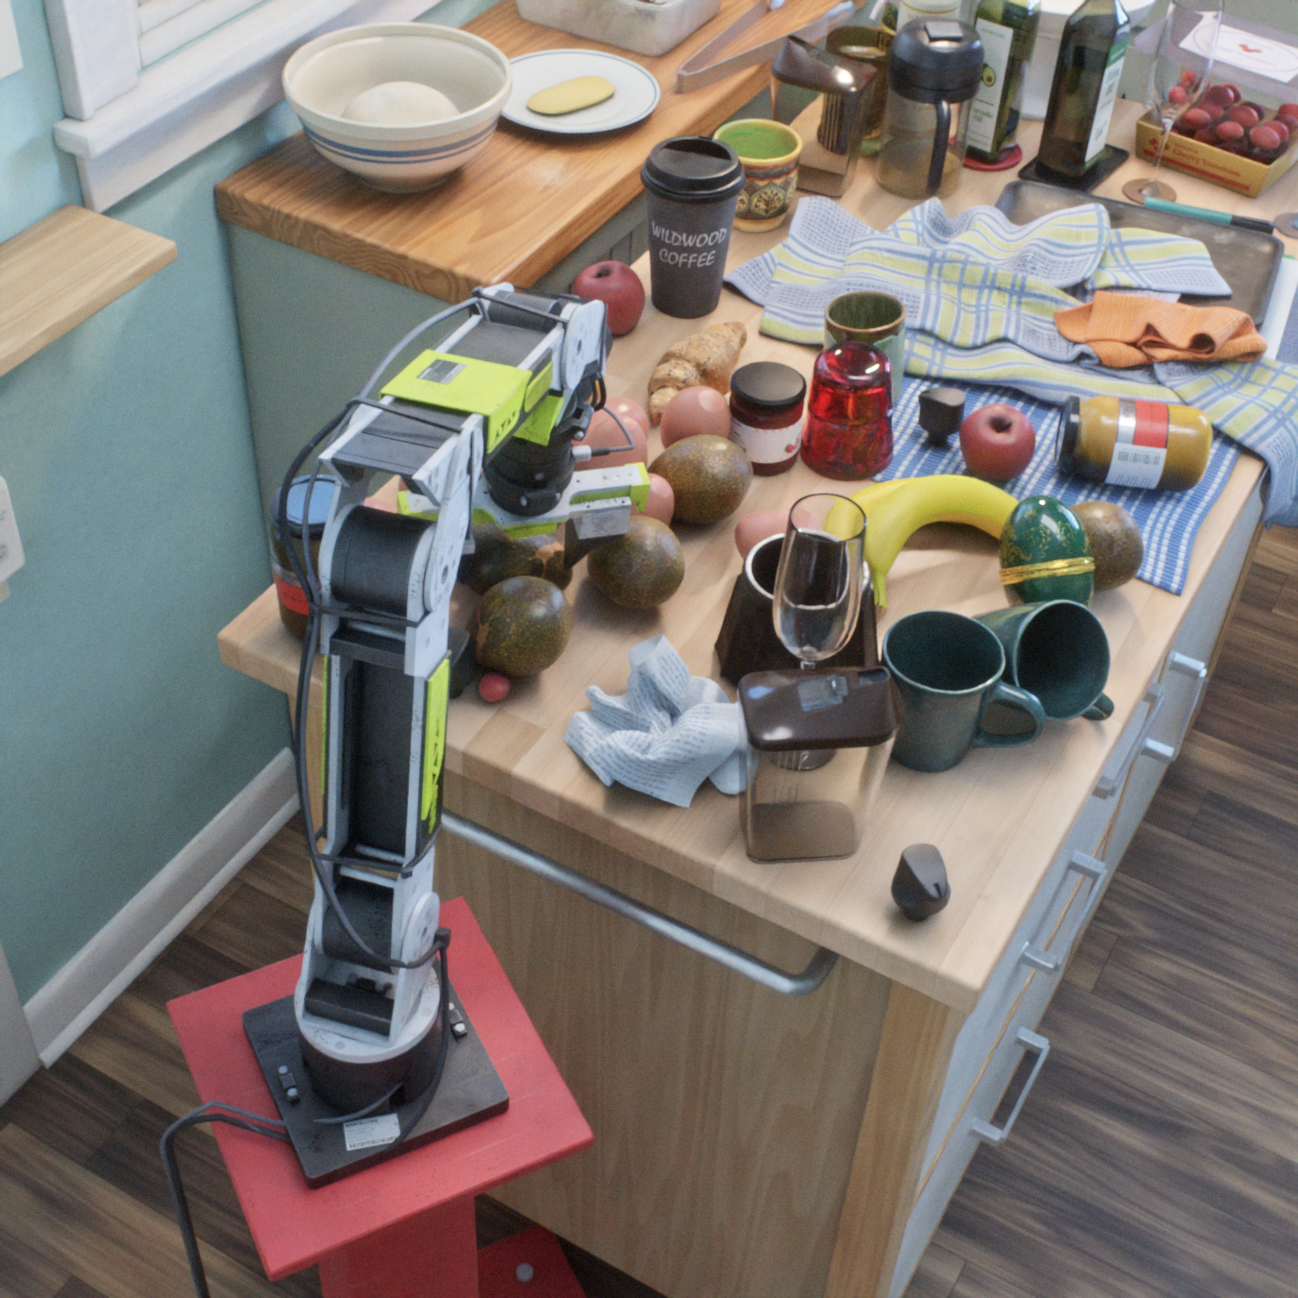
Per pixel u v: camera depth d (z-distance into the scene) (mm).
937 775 1338
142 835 2212
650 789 1295
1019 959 1647
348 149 1789
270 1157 1199
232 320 1991
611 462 1498
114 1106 2139
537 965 1608
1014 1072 2072
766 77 2143
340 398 1983
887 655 1293
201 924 2337
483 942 1332
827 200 1877
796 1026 1459
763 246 1873
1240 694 2706
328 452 994
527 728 1360
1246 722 2664
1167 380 1667
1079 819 1661
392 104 1837
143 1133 2115
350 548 1021
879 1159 1469
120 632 2022
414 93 1851
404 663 1042
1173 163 2010
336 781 1116
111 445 1889
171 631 2107
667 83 2068
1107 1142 2145
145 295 1848
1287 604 2858
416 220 1832
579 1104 1714
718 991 1487
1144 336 1687
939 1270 2020
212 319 1959
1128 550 1438
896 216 1926
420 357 1119
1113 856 2175
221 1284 1982
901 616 1464
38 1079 2163
